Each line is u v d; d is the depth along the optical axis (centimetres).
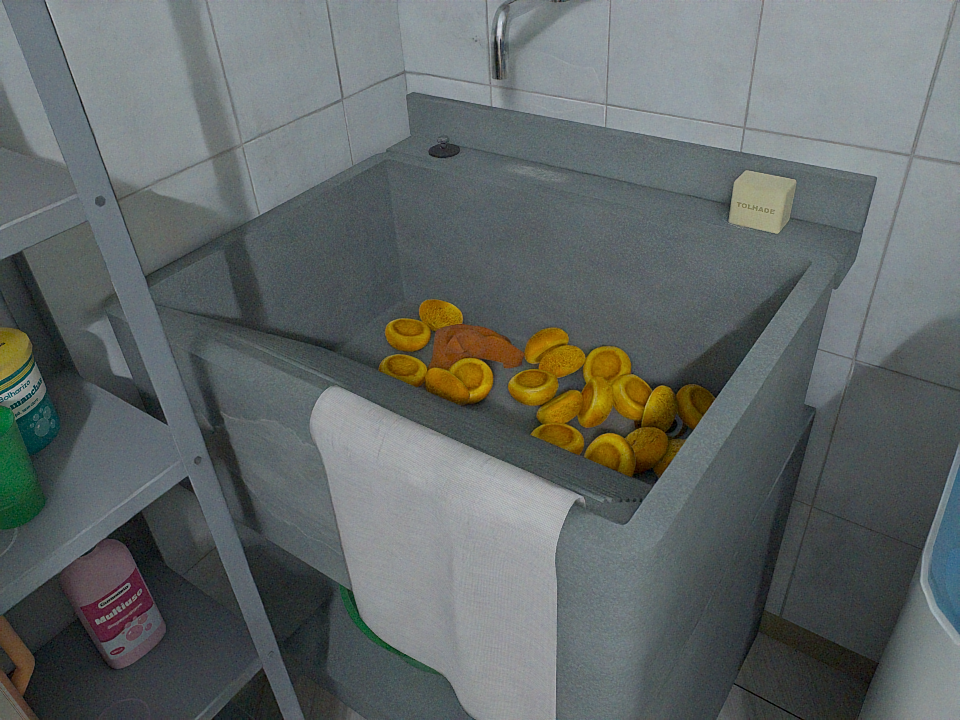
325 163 123.5
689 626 86.5
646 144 110.6
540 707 80.8
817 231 100.8
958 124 88.9
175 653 105.1
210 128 104.5
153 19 93.5
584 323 122.2
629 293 114.0
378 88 128.0
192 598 112.1
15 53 82.3
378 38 124.5
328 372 90.8
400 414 80.3
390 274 139.0
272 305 118.0
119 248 68.7
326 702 147.5
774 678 146.0
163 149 99.8
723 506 80.7
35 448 84.1
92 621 97.0
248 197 113.2
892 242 99.9
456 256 131.2
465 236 127.5
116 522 78.0
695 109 106.0
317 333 128.1
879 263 102.3
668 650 80.6
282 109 113.3
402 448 71.8
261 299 115.8
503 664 79.6
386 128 132.5
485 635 77.6
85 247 95.4
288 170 117.8
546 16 111.6
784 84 97.6
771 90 98.9
